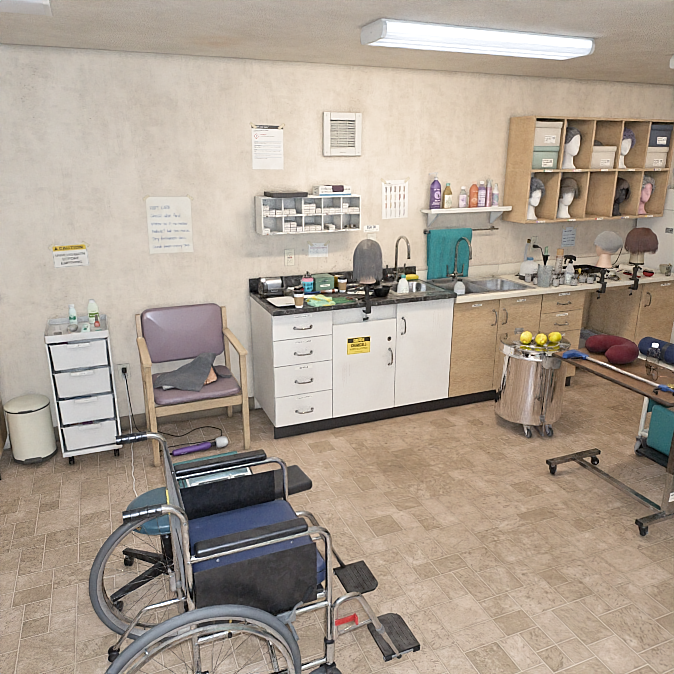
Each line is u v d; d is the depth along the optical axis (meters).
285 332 3.670
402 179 4.305
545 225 4.921
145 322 3.798
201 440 3.883
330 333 3.793
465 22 2.658
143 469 3.524
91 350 3.397
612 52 3.430
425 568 2.682
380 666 2.168
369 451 3.741
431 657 2.207
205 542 1.636
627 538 2.893
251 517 2.085
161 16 2.547
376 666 2.168
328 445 3.817
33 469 3.523
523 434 3.970
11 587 2.562
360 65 3.936
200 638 1.708
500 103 4.437
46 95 3.322
